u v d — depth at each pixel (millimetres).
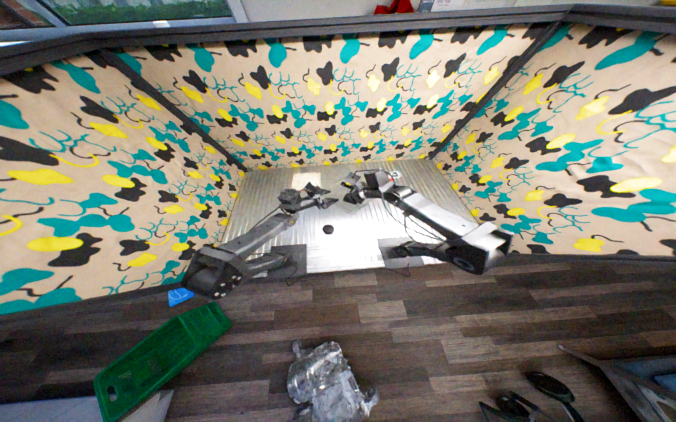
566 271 1287
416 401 911
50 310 277
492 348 1032
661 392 694
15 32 747
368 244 664
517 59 496
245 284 1309
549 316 1119
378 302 1203
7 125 273
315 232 747
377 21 378
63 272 308
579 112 404
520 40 451
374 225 755
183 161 591
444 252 323
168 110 557
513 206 583
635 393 787
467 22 392
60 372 1032
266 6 678
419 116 691
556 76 435
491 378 954
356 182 445
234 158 870
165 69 455
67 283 311
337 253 647
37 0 670
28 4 672
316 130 725
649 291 1188
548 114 460
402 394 928
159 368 1028
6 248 259
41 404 876
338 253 646
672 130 298
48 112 315
